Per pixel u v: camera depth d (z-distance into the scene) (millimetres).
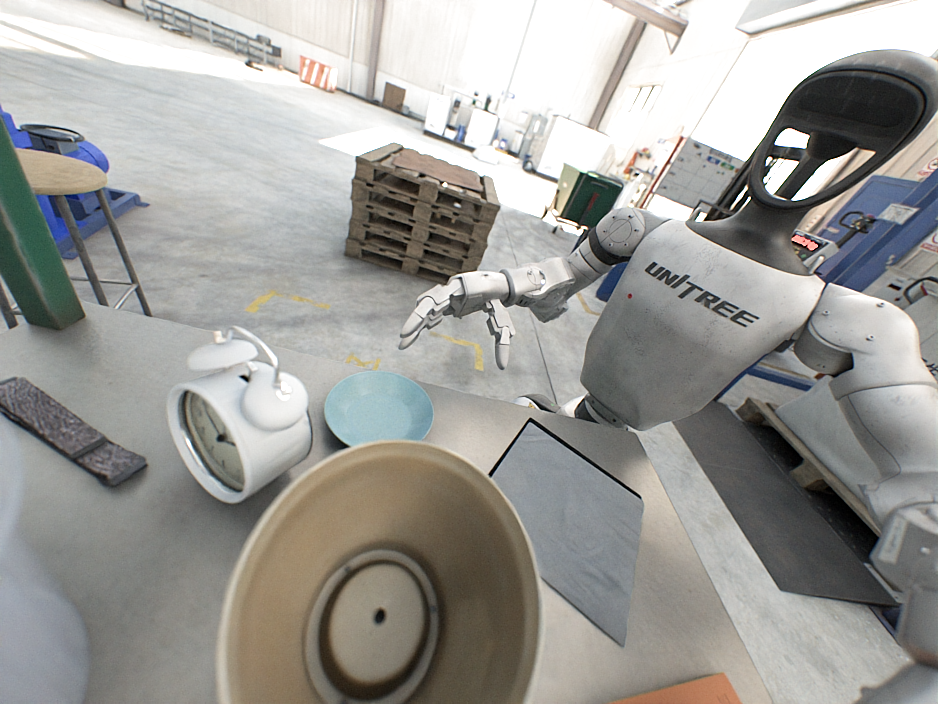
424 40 13230
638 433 1886
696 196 5048
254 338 226
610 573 316
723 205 3411
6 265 298
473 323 2284
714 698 255
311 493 209
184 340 379
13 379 283
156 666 192
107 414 291
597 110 14144
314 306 1884
